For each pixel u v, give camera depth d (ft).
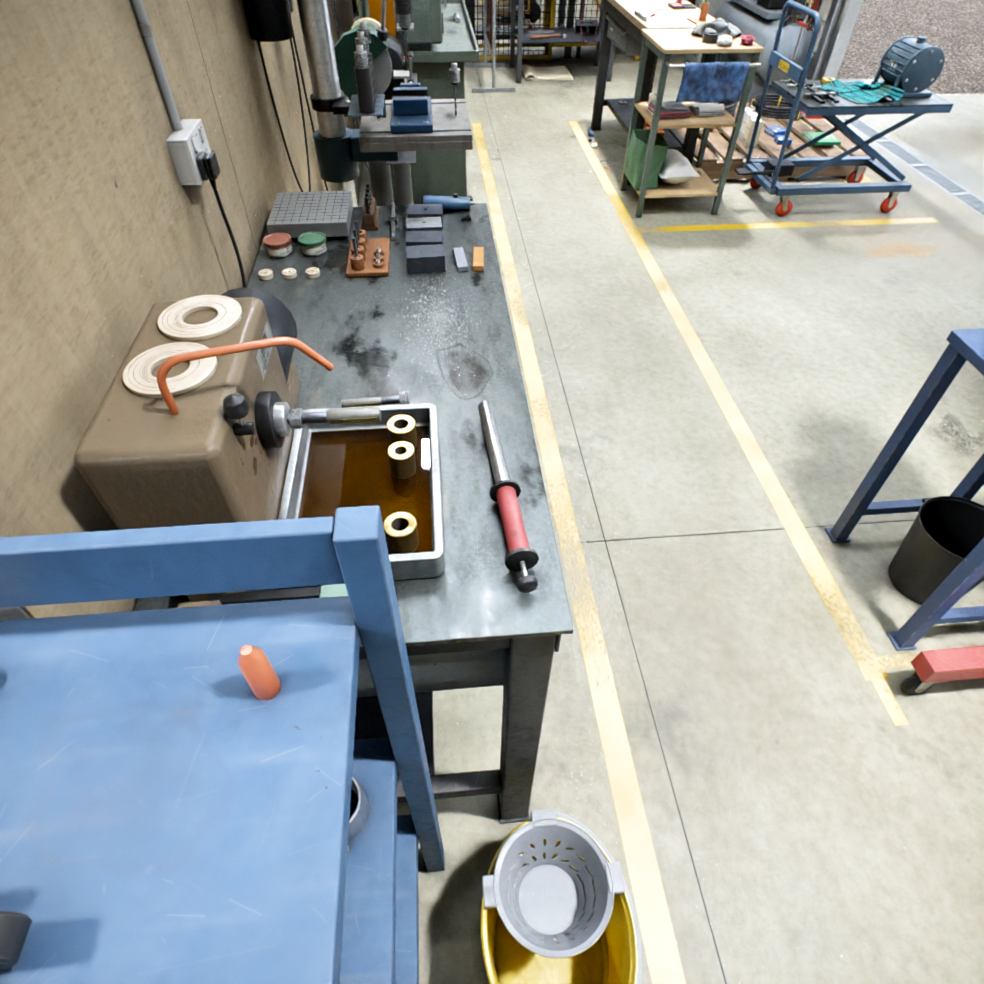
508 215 12.443
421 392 3.920
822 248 11.567
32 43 2.428
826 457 7.738
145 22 3.341
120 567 1.820
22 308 2.274
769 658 5.864
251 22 5.412
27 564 1.773
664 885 4.603
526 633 2.761
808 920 4.463
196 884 1.591
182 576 1.876
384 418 3.595
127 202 3.106
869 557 6.683
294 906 1.560
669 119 11.463
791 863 4.707
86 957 1.488
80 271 2.659
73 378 2.561
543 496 3.322
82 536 1.773
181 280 3.704
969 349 4.898
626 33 13.059
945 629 6.090
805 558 6.665
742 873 4.660
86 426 2.633
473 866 4.678
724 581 6.458
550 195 13.126
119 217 3.018
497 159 14.505
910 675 5.757
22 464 2.223
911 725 5.437
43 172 2.447
